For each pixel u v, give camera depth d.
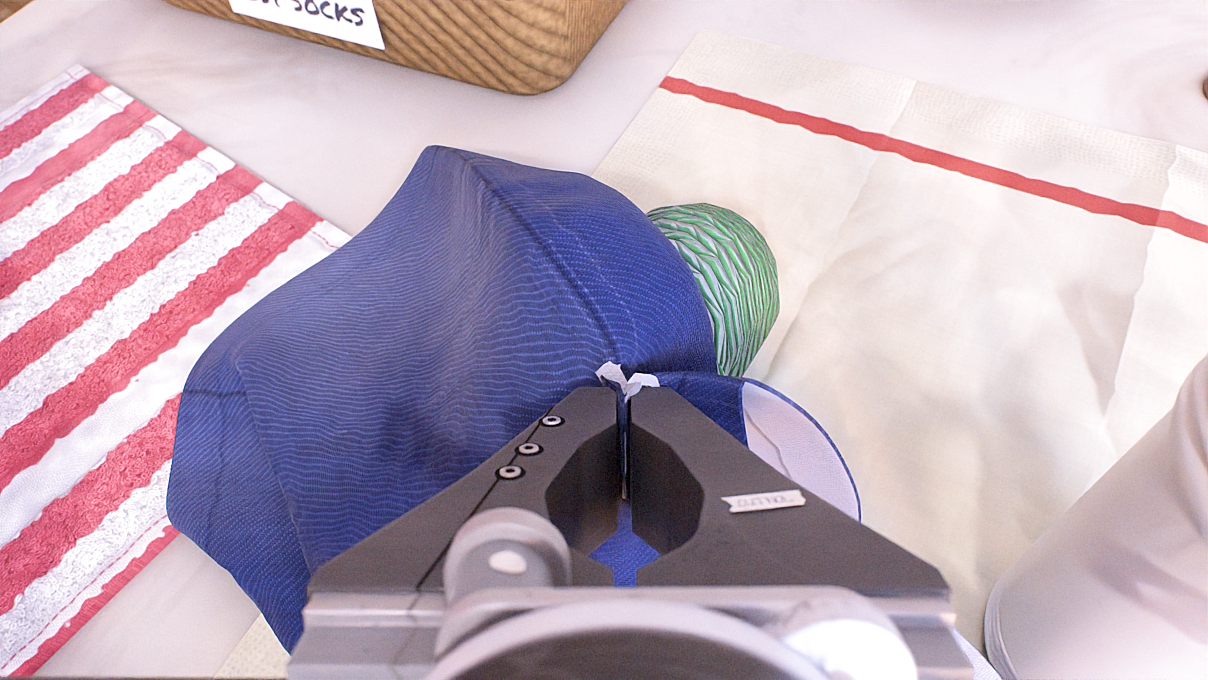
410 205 0.303
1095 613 0.154
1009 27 0.356
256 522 0.243
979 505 0.237
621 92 0.356
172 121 0.375
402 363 0.260
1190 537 0.125
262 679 0.105
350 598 0.109
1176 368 0.256
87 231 0.333
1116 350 0.260
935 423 0.252
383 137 0.354
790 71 0.352
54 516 0.260
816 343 0.273
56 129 0.373
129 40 0.415
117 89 0.386
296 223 0.324
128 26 0.422
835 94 0.341
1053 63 0.341
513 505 0.131
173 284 0.312
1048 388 0.256
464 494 0.135
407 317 0.276
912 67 0.348
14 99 0.396
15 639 0.238
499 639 0.080
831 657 0.083
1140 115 0.319
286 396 0.259
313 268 0.307
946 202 0.303
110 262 0.322
